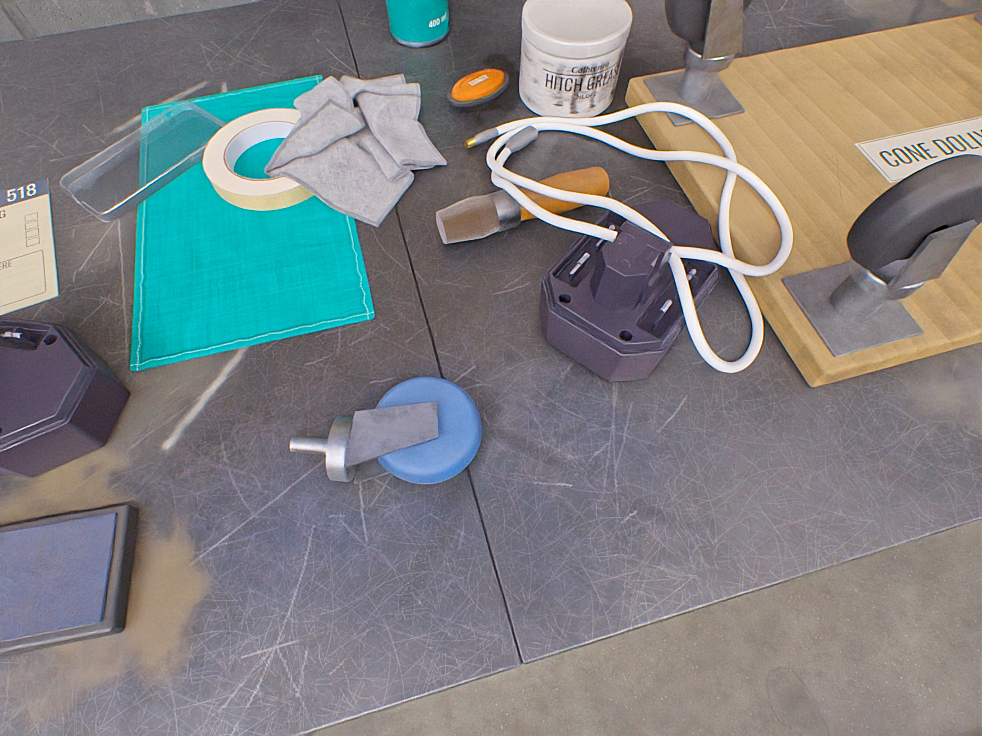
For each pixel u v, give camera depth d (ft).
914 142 1.496
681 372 1.251
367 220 1.482
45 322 1.166
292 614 1.015
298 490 1.129
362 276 1.395
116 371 1.275
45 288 1.391
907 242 0.946
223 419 1.211
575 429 1.186
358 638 0.993
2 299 1.376
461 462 1.065
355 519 1.099
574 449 1.164
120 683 0.964
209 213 1.511
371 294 1.372
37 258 1.440
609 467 1.144
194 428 1.201
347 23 1.965
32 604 0.981
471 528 1.086
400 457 1.053
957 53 1.692
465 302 1.356
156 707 0.946
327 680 0.962
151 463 1.163
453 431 1.083
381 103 1.597
